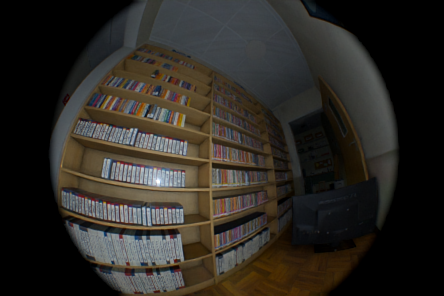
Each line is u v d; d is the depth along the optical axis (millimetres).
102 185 307
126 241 211
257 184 890
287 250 609
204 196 612
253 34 828
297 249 565
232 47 1070
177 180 489
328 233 427
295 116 1938
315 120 2775
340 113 690
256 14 512
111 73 298
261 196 881
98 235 126
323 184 2553
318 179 2854
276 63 1259
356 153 520
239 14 544
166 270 252
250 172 867
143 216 313
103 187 309
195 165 726
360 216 252
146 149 414
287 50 963
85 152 254
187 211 611
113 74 322
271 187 1121
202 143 770
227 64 1379
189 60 810
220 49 1102
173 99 594
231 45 1036
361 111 339
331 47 261
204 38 900
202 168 696
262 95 2075
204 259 491
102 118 313
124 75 379
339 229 364
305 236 572
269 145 1252
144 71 533
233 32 824
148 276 175
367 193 264
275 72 1446
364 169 374
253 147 1007
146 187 369
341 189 488
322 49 398
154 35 647
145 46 495
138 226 281
